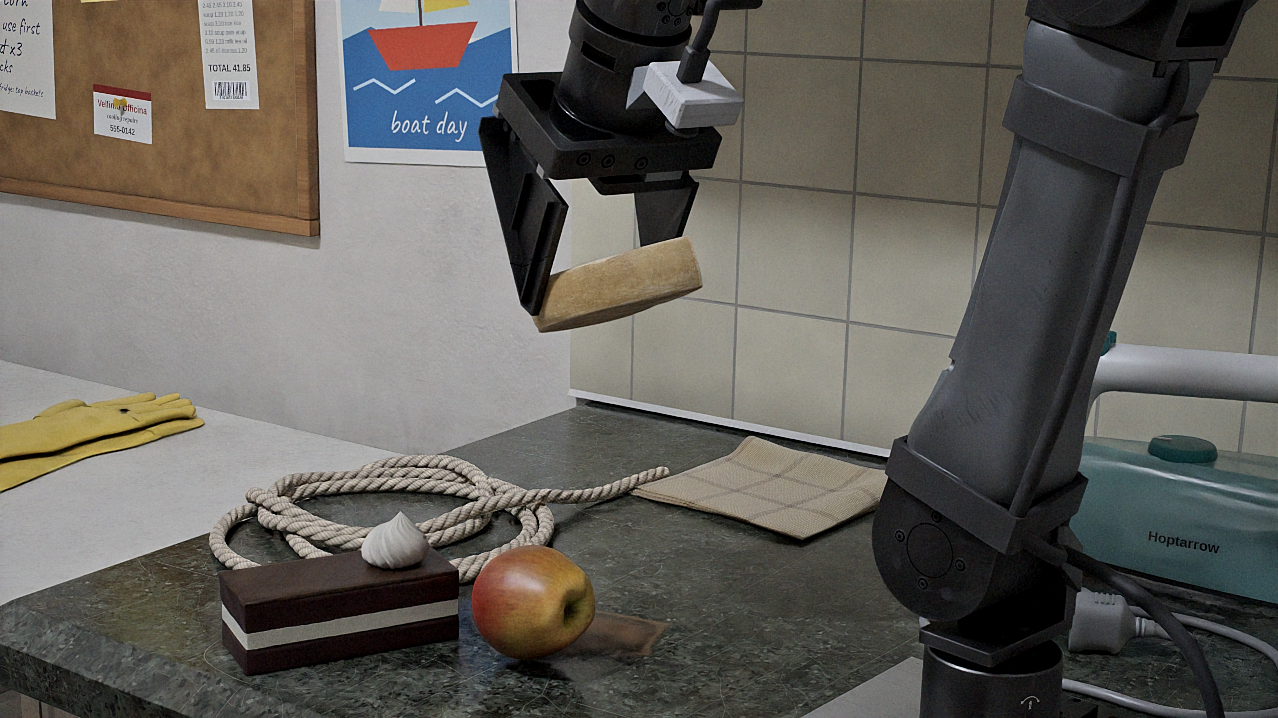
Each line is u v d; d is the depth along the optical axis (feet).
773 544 3.536
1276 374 3.227
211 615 3.085
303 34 5.016
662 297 2.789
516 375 4.850
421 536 2.986
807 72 4.105
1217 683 2.881
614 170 2.773
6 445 4.628
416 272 4.998
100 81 5.611
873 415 4.174
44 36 5.729
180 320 5.646
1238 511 3.217
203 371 5.627
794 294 4.240
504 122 2.890
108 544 4.020
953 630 2.369
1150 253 3.706
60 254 5.950
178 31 5.351
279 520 3.451
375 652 2.928
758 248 4.275
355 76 4.984
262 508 3.587
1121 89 2.017
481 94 4.725
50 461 4.632
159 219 5.613
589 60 2.720
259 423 5.108
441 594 2.966
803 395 4.279
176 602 3.144
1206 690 2.180
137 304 5.759
